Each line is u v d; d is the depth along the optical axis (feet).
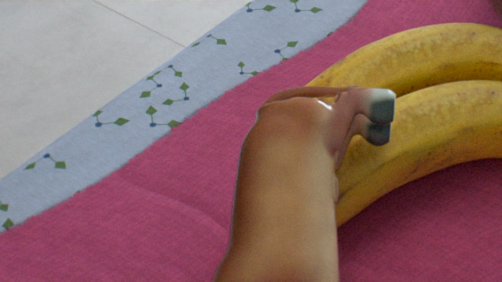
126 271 1.721
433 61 1.917
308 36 2.157
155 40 6.922
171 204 1.824
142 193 1.841
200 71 2.081
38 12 7.152
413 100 1.803
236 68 2.087
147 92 2.038
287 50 2.125
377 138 1.703
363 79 1.876
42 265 1.731
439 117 1.784
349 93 1.674
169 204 1.824
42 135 6.290
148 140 1.943
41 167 1.897
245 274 1.503
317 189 1.585
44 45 6.898
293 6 2.230
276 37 2.156
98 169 1.891
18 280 1.710
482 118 1.800
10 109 6.458
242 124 1.964
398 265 1.724
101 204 1.824
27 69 6.726
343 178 1.706
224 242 1.762
